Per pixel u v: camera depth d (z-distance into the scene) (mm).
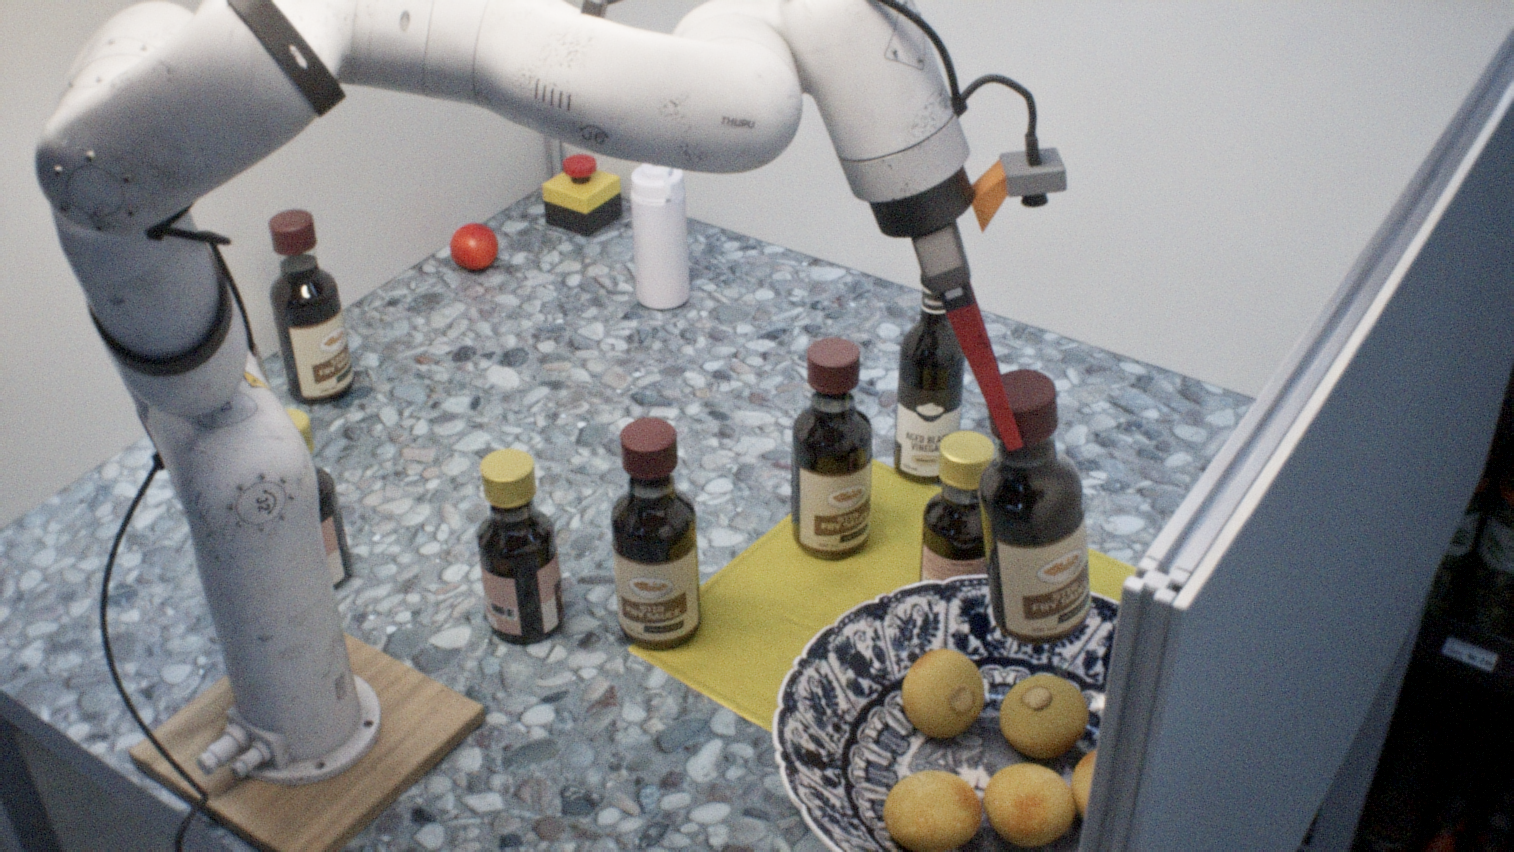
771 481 1610
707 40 914
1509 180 1057
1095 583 1477
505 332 1839
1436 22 1404
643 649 1420
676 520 1353
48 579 1504
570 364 1784
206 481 1115
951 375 1533
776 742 1224
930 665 1282
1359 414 793
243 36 847
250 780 1278
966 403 1711
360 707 1330
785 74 902
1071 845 1218
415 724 1328
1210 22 1531
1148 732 636
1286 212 1583
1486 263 1076
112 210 905
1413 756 2072
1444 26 1401
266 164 1715
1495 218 1048
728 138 902
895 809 1196
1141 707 630
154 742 1242
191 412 1092
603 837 1251
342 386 1731
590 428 1687
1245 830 927
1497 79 989
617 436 1675
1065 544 1118
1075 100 1658
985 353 1024
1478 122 927
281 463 1130
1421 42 1421
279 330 1686
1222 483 661
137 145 878
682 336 1825
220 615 1202
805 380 1750
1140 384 1733
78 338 1576
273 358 1805
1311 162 1542
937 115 963
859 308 1866
